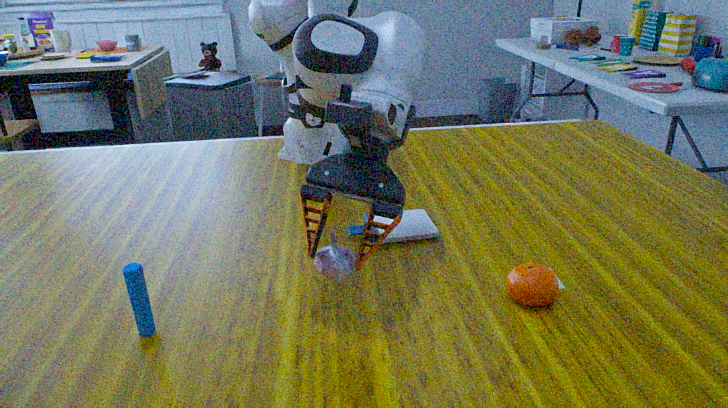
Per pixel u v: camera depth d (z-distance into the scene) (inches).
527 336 26.62
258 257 34.65
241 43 166.29
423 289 30.72
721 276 31.02
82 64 117.59
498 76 178.69
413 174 47.40
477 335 26.80
